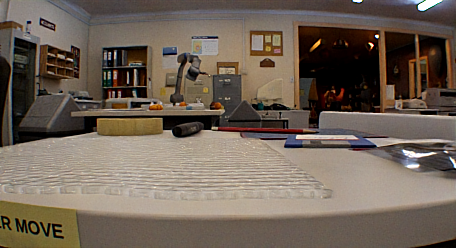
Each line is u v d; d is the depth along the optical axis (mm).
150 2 5517
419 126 409
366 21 6185
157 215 116
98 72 6135
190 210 122
